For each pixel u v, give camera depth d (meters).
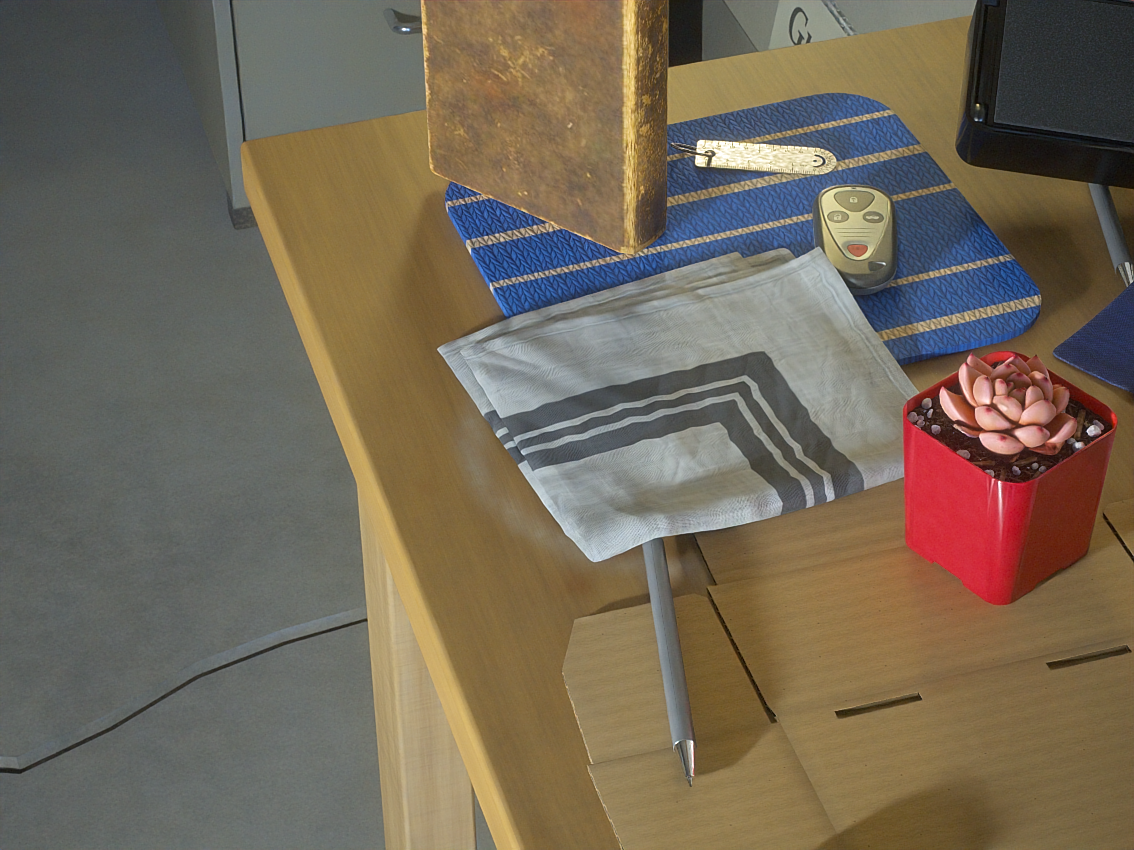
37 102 2.834
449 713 1.076
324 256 1.276
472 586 1.103
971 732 1.033
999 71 1.277
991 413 1.057
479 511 1.138
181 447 2.409
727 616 1.083
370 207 1.305
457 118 1.286
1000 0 1.293
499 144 1.278
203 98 2.690
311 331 1.238
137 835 2.063
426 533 1.128
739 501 1.120
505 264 1.261
